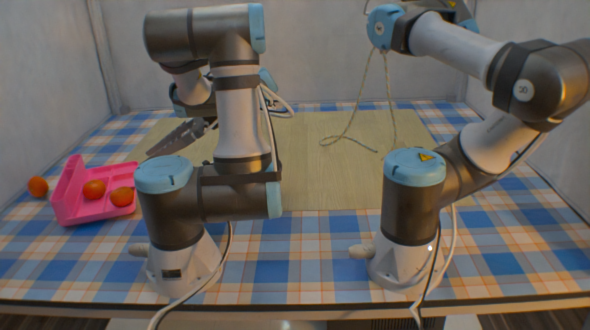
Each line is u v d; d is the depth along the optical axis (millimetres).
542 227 751
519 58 407
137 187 585
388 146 1104
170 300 637
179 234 612
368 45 1358
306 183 947
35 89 1034
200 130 846
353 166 1011
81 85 1256
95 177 1006
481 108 1269
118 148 1186
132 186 921
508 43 438
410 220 584
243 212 599
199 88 711
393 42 530
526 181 905
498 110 559
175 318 660
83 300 640
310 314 645
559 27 812
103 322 1629
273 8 1308
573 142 791
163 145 933
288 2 1303
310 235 773
